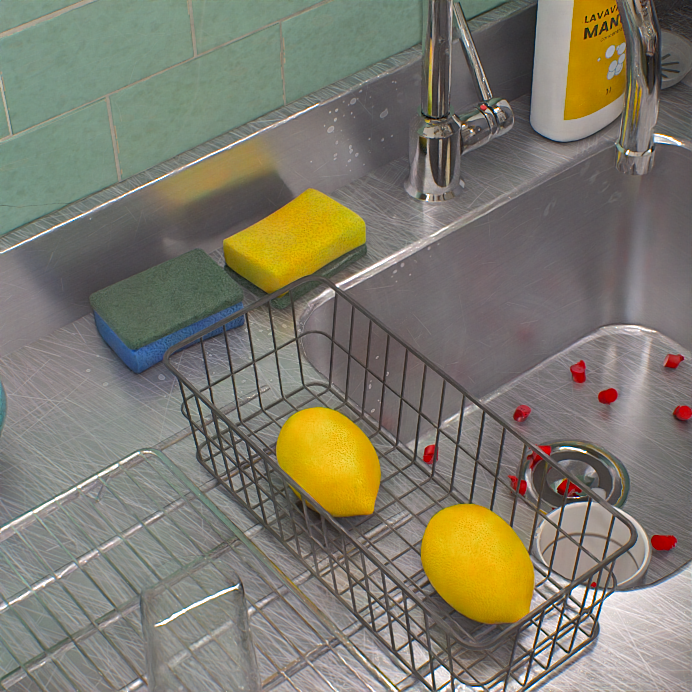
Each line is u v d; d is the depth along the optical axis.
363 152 1.249
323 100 1.190
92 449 1.045
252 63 1.147
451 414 1.336
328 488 0.956
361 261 1.185
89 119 1.075
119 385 1.090
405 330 1.239
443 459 1.304
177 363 1.106
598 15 1.213
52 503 0.983
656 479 1.283
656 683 0.899
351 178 1.257
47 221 1.086
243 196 1.186
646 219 1.347
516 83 1.330
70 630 0.936
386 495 1.010
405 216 1.224
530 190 1.255
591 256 1.357
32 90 1.031
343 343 1.197
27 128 1.046
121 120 1.095
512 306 1.317
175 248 1.169
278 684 0.903
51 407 1.076
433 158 1.207
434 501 0.997
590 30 1.219
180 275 1.124
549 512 1.133
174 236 1.161
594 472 1.286
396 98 1.240
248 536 0.985
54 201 1.095
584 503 1.138
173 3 1.069
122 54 1.064
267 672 0.911
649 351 1.396
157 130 1.122
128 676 0.910
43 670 0.915
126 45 1.062
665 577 0.957
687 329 1.382
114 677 0.910
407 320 1.234
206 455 1.039
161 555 0.977
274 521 0.989
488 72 1.297
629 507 1.261
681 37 1.362
